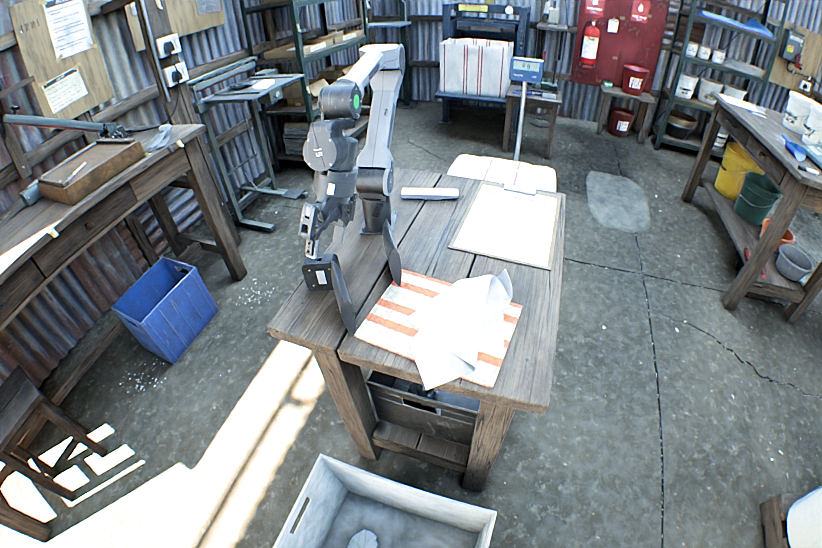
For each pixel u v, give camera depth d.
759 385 1.276
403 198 0.973
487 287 0.680
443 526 1.002
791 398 1.196
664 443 1.155
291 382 1.407
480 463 0.891
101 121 1.392
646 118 3.089
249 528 0.967
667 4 2.570
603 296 1.741
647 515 0.967
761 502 0.903
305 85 2.230
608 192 2.504
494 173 1.745
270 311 1.697
